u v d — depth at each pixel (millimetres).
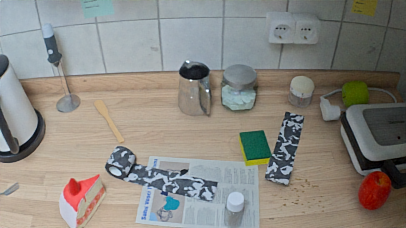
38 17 767
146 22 795
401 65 884
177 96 904
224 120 839
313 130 811
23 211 646
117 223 640
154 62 875
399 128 685
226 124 829
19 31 784
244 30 817
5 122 623
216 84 919
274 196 681
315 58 874
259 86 927
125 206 668
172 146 782
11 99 680
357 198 665
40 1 733
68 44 825
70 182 590
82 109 873
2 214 633
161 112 861
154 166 740
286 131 808
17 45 813
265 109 865
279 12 778
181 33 820
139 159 755
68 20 778
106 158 757
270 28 765
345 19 789
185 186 696
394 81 916
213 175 722
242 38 832
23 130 732
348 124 735
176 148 777
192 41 836
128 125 830
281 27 782
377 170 674
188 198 682
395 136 668
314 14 779
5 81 654
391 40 825
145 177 717
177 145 784
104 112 857
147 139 797
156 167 738
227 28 812
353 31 813
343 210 647
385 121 702
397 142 655
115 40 826
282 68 896
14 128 708
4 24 762
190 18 794
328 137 793
